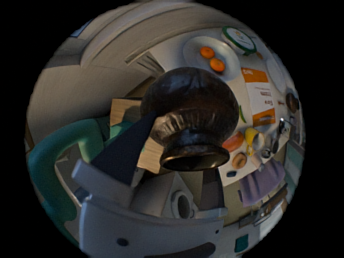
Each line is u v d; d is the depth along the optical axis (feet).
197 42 0.821
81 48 0.571
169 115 0.295
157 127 0.343
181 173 4.613
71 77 0.852
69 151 1.962
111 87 2.410
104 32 0.493
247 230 2.894
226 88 0.255
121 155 0.174
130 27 0.623
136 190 4.534
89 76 1.293
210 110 0.263
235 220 5.279
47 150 0.218
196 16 0.484
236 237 3.080
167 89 0.271
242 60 0.781
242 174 1.403
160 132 0.350
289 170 1.495
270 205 0.930
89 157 0.713
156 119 0.324
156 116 0.302
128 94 3.753
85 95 1.783
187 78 0.251
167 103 0.280
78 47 0.459
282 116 0.751
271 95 0.764
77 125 0.534
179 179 4.396
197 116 0.274
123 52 1.280
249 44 0.392
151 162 1.672
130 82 2.868
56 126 1.493
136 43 1.178
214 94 0.246
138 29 0.758
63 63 0.405
